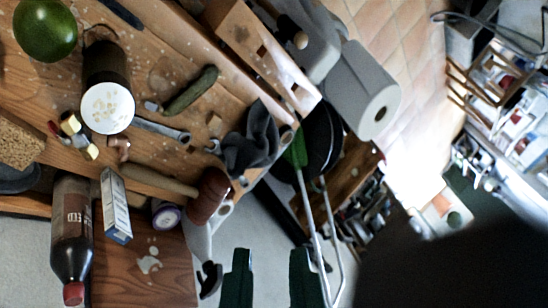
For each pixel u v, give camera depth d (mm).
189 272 760
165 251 722
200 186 664
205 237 734
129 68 443
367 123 1006
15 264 456
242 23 503
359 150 1549
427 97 3143
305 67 837
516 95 2332
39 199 518
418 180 5103
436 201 6944
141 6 396
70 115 413
